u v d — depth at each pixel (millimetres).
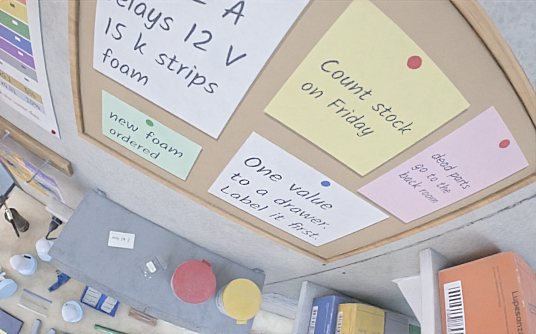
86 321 648
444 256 340
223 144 251
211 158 272
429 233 301
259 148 243
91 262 398
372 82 164
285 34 154
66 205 629
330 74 168
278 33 154
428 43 133
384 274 435
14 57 220
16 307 537
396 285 471
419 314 365
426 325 263
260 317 973
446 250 325
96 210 445
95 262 402
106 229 441
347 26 140
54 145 367
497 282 226
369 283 488
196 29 162
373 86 167
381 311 455
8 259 584
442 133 178
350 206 280
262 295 775
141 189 396
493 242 285
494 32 109
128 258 439
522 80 122
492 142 169
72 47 186
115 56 192
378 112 182
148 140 275
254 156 254
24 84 256
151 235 485
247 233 420
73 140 335
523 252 287
